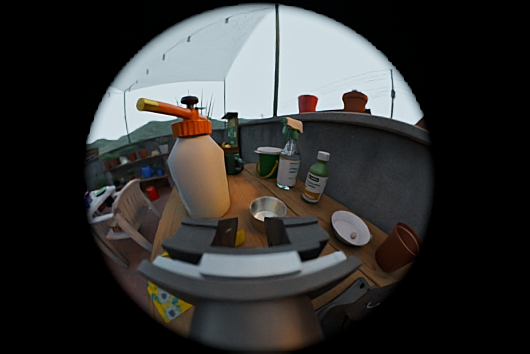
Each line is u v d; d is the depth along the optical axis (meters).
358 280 0.078
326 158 0.227
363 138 0.199
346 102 0.222
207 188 0.178
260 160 0.427
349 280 0.090
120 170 1.069
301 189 0.368
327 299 0.075
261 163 0.427
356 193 0.248
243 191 0.346
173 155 0.140
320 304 0.071
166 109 0.081
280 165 0.345
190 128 0.137
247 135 0.920
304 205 0.284
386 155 0.151
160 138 1.419
